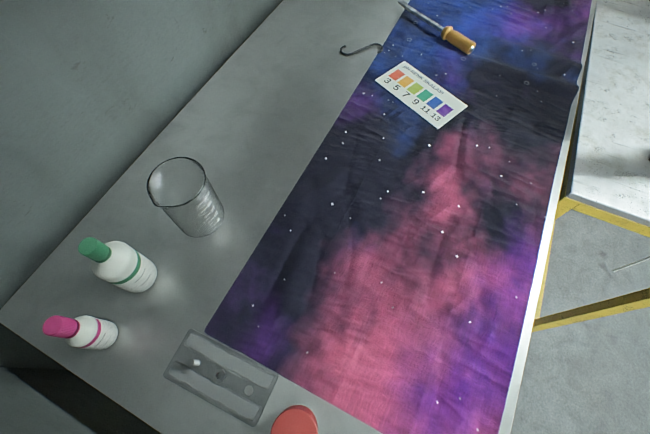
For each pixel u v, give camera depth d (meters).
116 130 0.482
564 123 0.550
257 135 0.541
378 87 0.587
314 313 0.413
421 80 0.592
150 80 0.500
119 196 0.490
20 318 0.411
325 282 0.430
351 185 0.495
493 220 0.469
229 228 0.466
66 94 0.397
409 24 0.668
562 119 0.554
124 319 0.411
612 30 0.762
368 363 0.387
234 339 0.399
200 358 0.386
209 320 0.410
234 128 0.547
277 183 0.499
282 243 0.455
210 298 0.422
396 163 0.514
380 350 0.393
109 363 0.388
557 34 0.654
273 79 0.599
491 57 0.623
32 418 0.391
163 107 0.547
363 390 0.374
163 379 0.380
